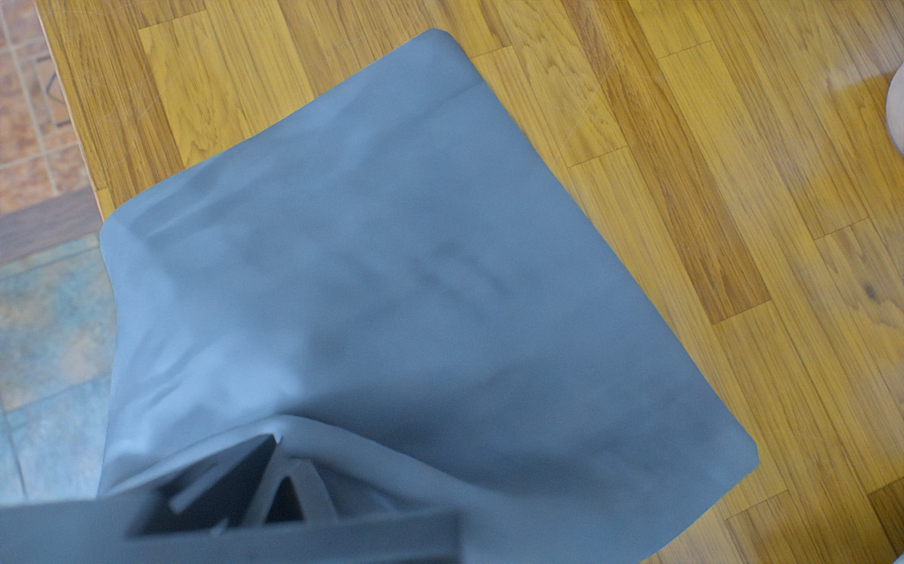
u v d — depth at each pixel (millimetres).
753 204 201
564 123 201
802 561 180
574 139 200
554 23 207
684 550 178
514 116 200
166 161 187
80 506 74
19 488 980
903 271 201
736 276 196
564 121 201
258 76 195
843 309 197
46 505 74
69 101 188
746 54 212
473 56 202
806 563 180
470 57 202
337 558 63
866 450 188
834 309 196
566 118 201
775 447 186
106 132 187
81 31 192
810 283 197
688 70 208
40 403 1007
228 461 102
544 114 201
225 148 189
